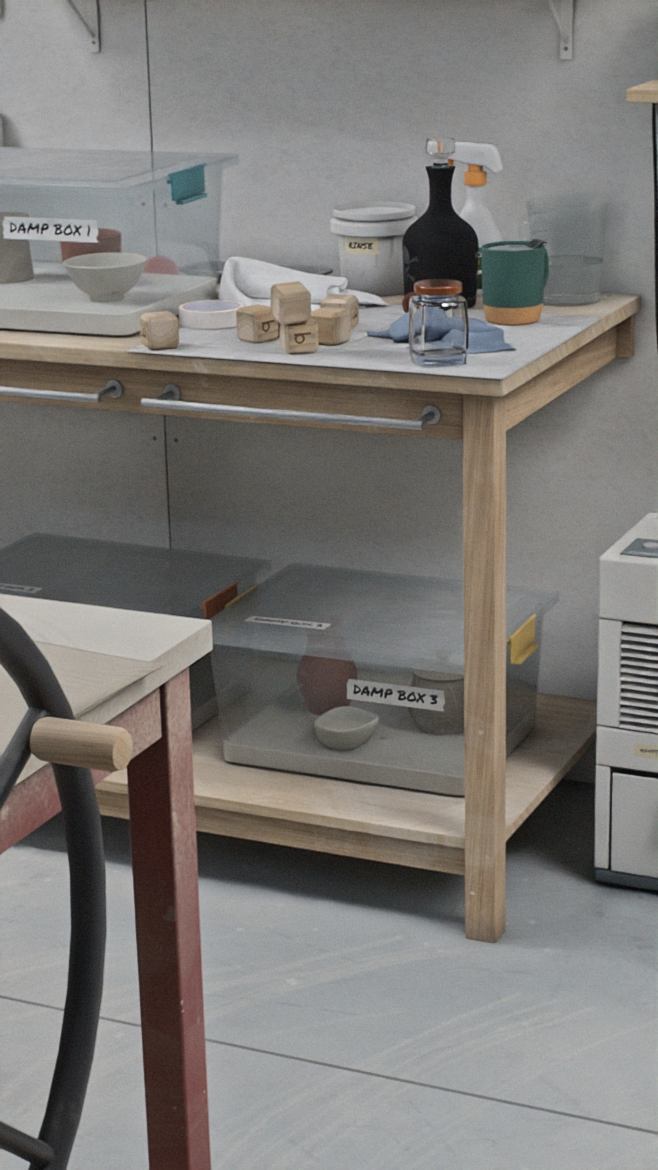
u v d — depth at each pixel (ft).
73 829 4.900
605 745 10.549
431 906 10.630
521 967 10.028
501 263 10.256
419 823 10.336
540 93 10.977
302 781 10.836
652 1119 8.802
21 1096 9.078
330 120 11.470
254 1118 8.880
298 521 12.221
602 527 11.502
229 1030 9.552
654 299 11.041
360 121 11.405
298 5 11.361
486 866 10.150
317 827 10.525
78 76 11.989
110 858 11.224
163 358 9.987
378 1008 9.704
